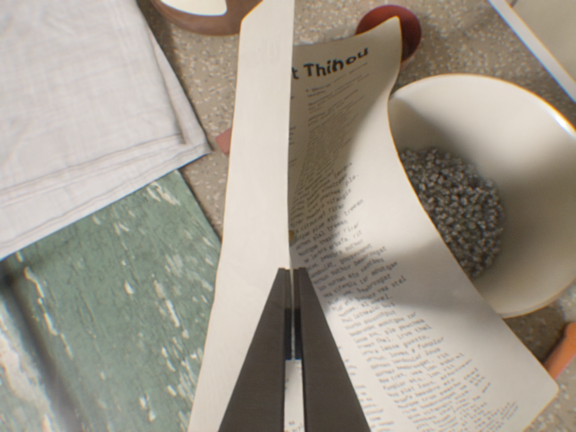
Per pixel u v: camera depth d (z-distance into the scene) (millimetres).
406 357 155
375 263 147
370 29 248
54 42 242
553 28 241
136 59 240
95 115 231
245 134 173
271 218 161
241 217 186
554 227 171
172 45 256
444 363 149
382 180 141
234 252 191
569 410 209
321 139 201
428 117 188
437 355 148
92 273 219
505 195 202
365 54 220
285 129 119
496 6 263
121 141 228
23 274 218
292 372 202
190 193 230
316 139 207
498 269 191
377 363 164
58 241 223
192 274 220
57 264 220
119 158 226
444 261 132
